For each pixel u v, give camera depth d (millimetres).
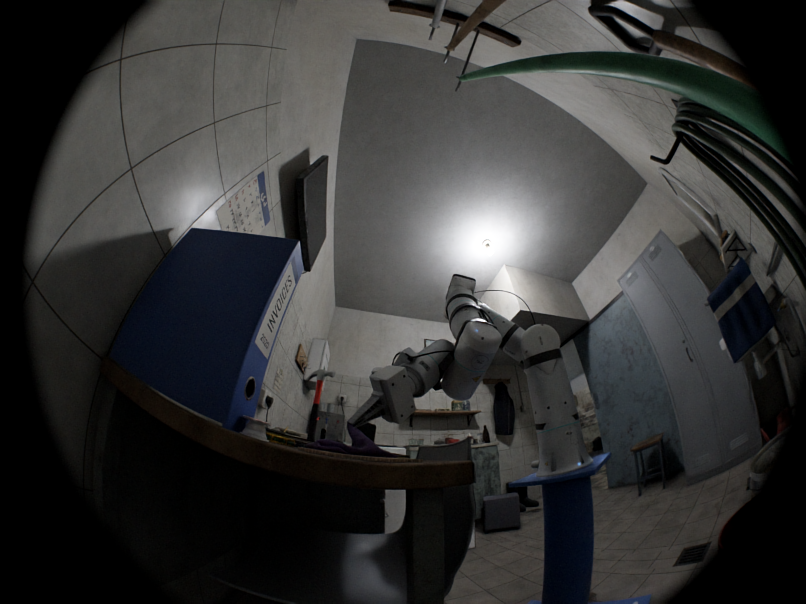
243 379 210
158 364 155
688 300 776
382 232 2019
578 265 2295
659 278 1045
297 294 1256
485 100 1144
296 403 1372
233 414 179
